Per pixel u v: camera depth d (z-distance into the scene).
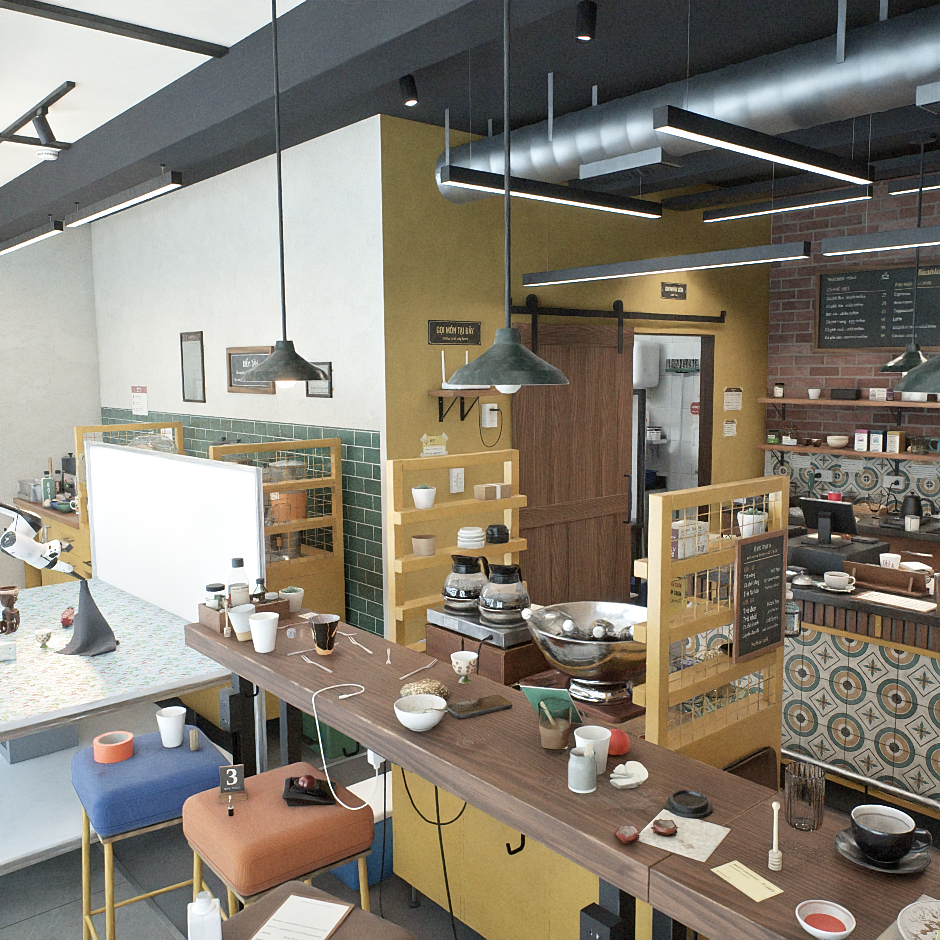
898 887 1.384
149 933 2.958
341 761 4.234
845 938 1.262
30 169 5.131
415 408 4.349
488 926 2.720
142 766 2.502
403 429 4.313
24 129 4.305
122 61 3.361
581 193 3.574
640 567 2.156
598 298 5.141
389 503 2.936
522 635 2.689
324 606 4.514
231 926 1.785
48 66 3.411
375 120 4.109
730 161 4.135
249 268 5.146
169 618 4.155
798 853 1.482
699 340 6.770
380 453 4.296
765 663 2.455
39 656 3.619
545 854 2.499
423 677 2.332
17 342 6.811
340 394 4.523
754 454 6.340
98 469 4.804
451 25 2.394
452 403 4.369
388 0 2.488
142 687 3.259
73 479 6.426
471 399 4.578
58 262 6.954
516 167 3.743
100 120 4.158
